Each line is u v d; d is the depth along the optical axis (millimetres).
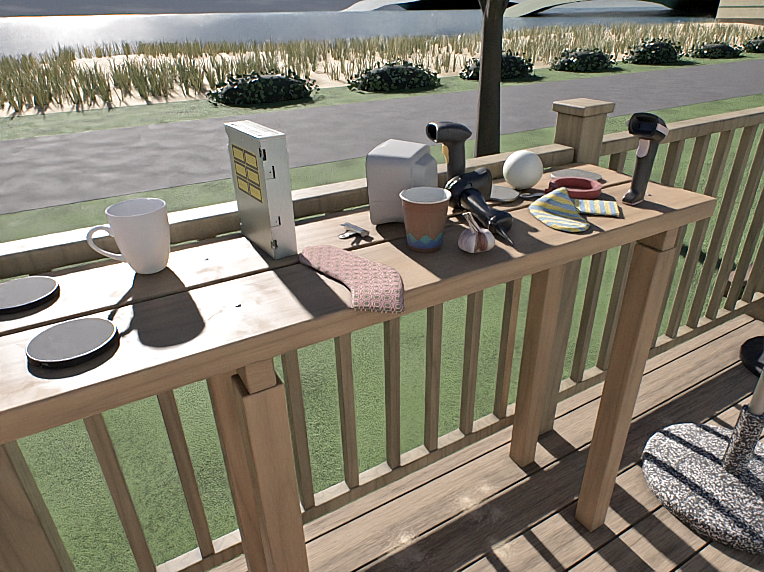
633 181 1057
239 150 849
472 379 1568
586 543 1471
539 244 894
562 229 942
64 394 565
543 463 1731
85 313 719
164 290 770
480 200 968
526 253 862
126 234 765
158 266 813
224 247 907
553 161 1349
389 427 1477
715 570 1395
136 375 597
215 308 720
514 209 1059
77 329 657
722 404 1970
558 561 1425
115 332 651
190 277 806
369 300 720
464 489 1644
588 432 1853
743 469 1563
